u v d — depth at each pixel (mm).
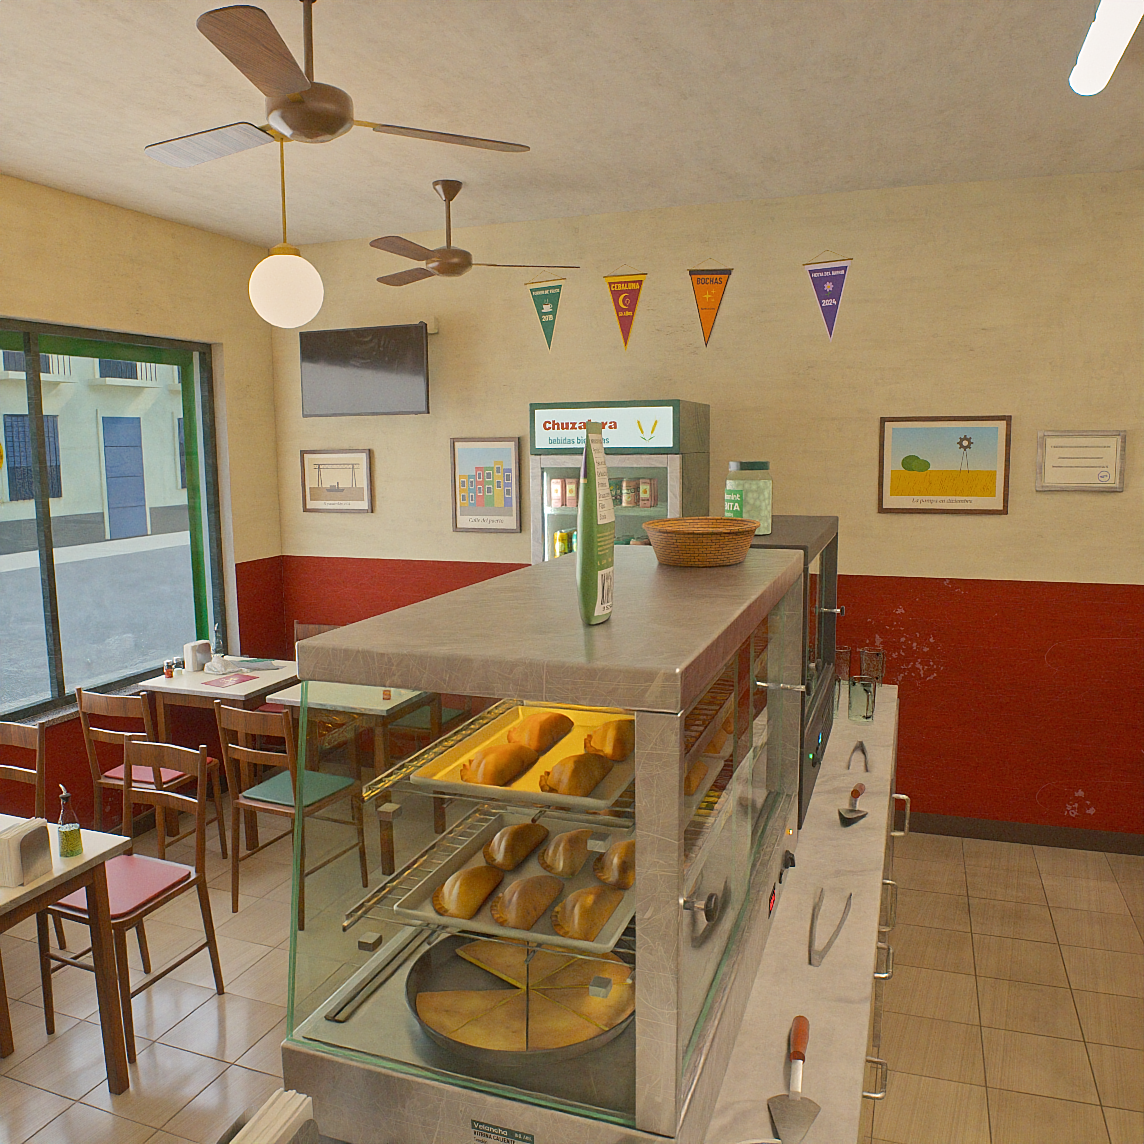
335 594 5233
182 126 3115
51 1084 2604
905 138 3345
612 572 1147
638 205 4314
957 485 4058
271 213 4339
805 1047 1269
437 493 4940
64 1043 2795
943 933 3414
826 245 4136
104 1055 2560
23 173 3569
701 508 4244
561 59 2637
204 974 3195
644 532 4491
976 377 3996
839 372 4186
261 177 3749
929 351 4048
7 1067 2673
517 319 4670
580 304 4551
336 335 4733
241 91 2821
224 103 2916
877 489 4193
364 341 4683
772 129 3255
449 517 4933
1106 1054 2685
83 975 3175
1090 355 3836
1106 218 3751
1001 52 2573
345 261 4957
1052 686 4043
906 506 4141
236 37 1679
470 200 4187
